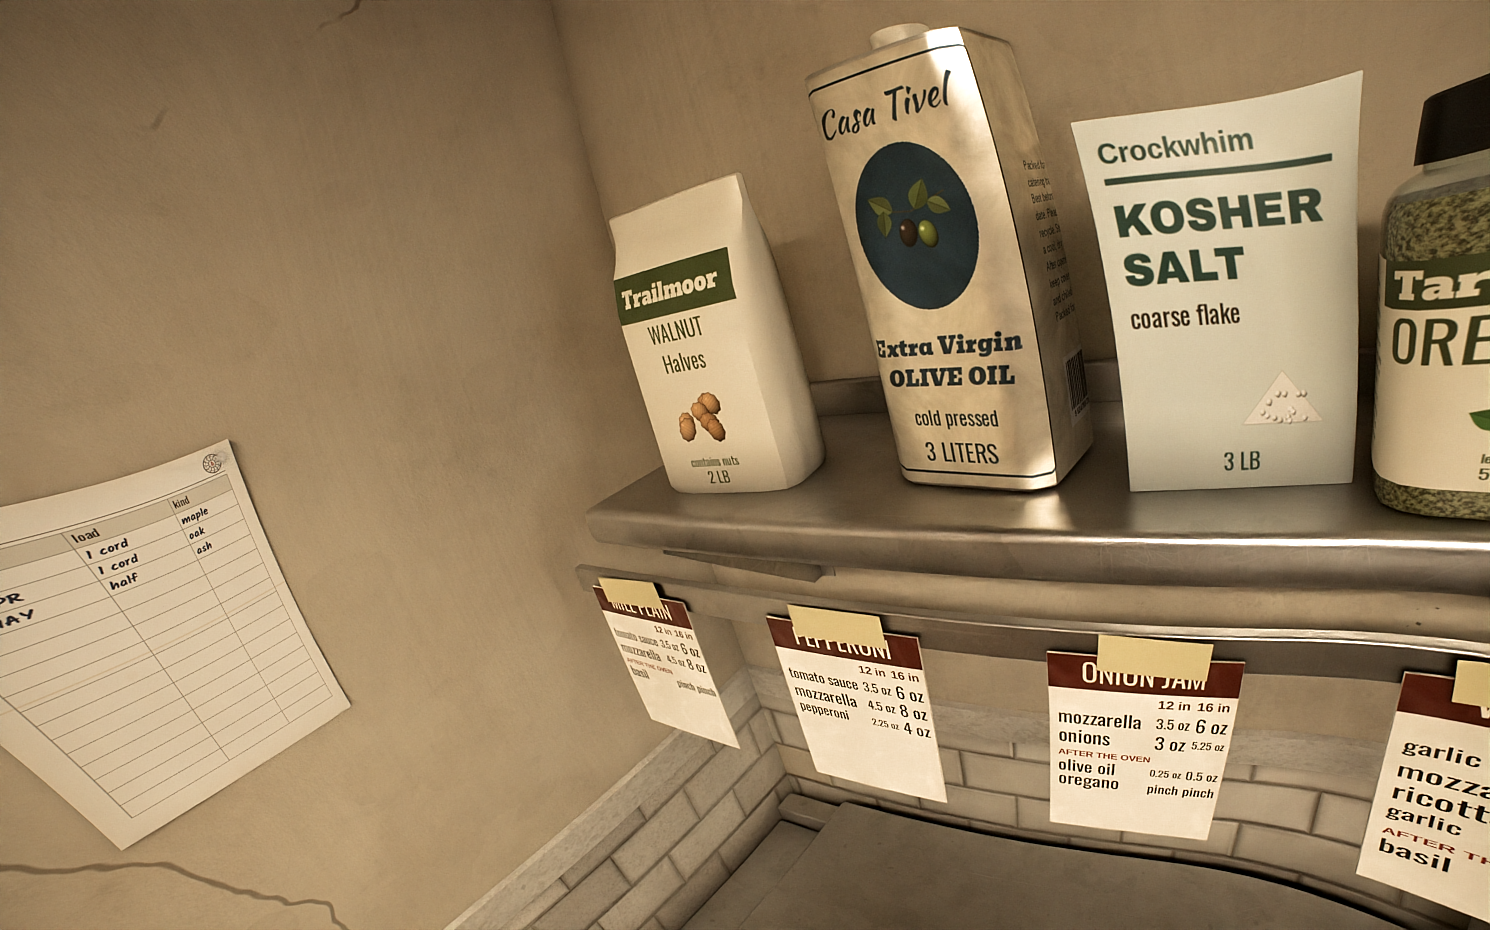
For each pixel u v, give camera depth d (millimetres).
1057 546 354
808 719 470
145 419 381
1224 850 620
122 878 369
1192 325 312
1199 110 261
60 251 349
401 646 567
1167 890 602
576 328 742
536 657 693
